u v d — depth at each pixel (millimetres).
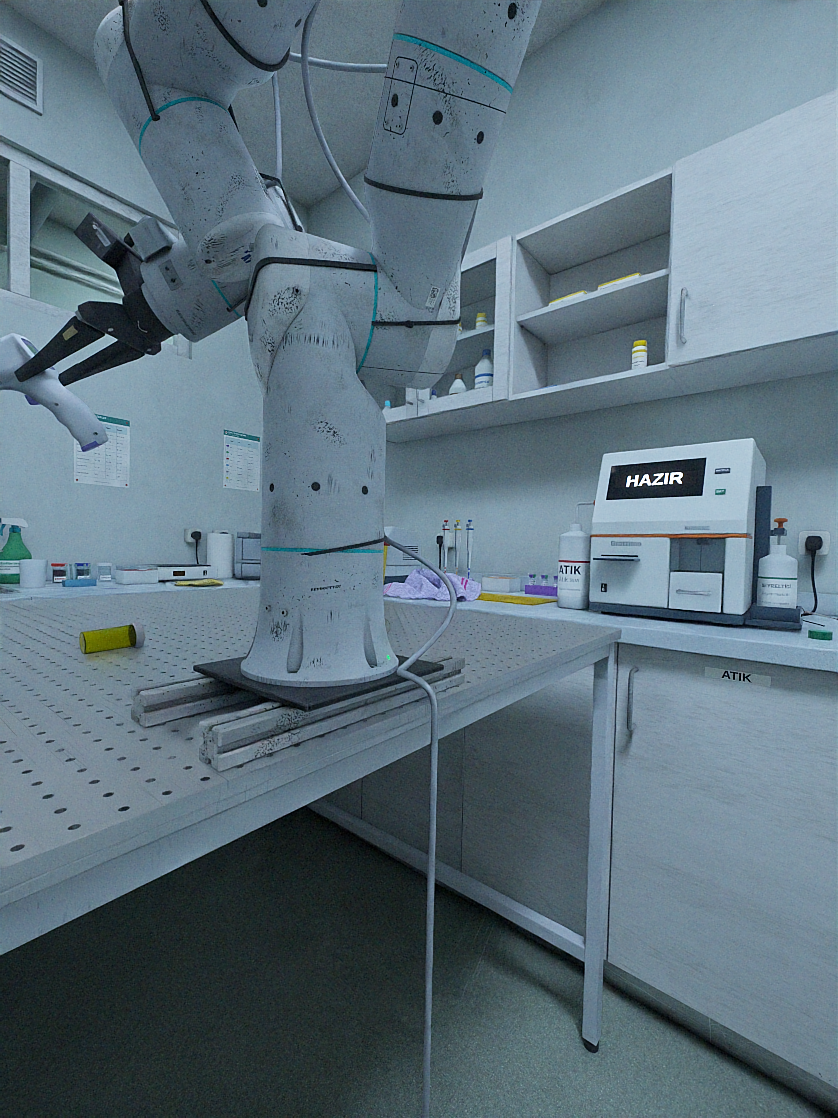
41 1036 1034
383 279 457
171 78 435
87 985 1155
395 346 481
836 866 870
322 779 408
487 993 1157
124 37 433
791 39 1395
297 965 1223
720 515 1085
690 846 1019
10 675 570
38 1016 1077
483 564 2077
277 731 380
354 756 436
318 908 1416
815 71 1362
